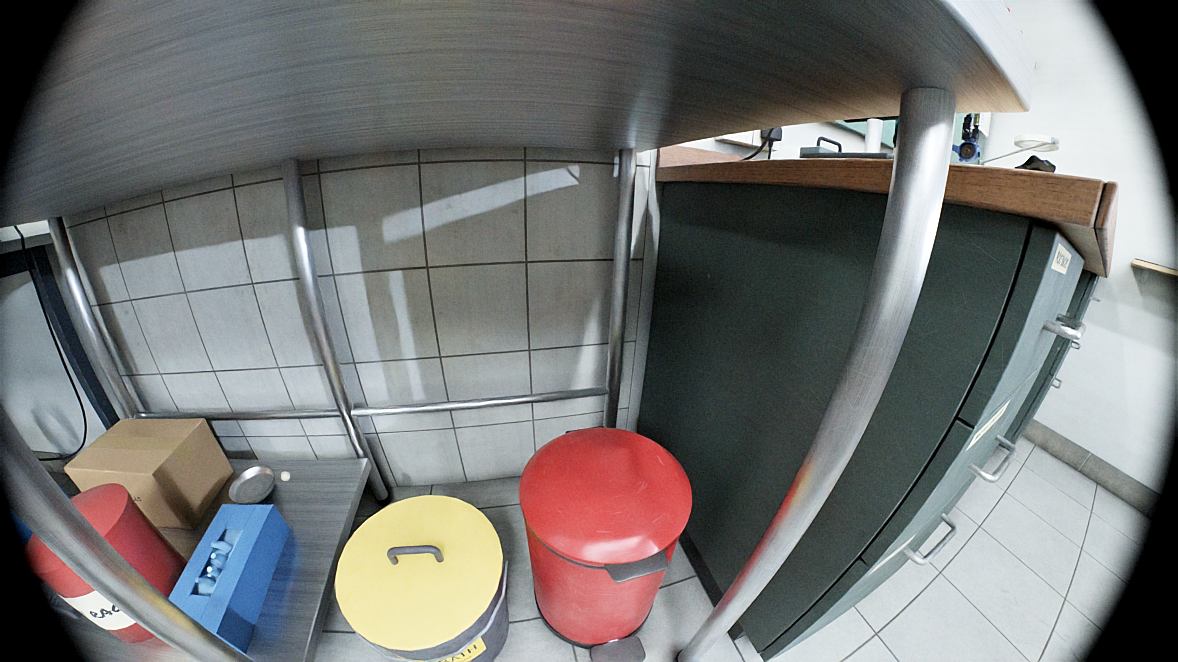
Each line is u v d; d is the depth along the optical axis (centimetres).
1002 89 8.2
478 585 37.2
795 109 21.7
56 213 24.4
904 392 23.2
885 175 21.7
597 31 13.6
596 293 72.4
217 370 55.1
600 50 16.0
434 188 56.1
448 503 49.7
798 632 31.9
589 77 20.7
